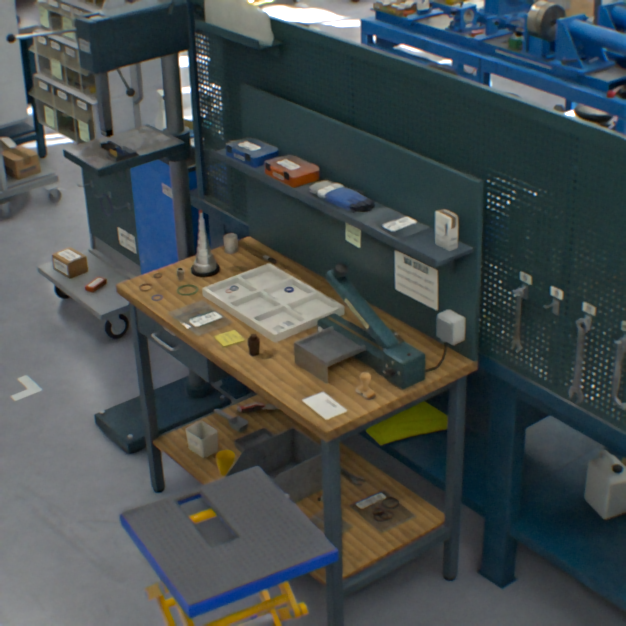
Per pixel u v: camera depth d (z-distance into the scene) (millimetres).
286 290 4237
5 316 6048
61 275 5997
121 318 5780
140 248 5579
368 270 4102
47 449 5032
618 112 5785
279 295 4219
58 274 6008
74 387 5449
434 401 4281
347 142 3965
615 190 3207
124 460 4951
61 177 7600
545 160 3352
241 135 4615
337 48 3937
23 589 4266
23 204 7258
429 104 3668
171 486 4790
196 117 4800
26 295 6236
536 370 3666
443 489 4336
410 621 4072
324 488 3679
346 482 4359
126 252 5878
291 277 4280
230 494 3313
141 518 3231
